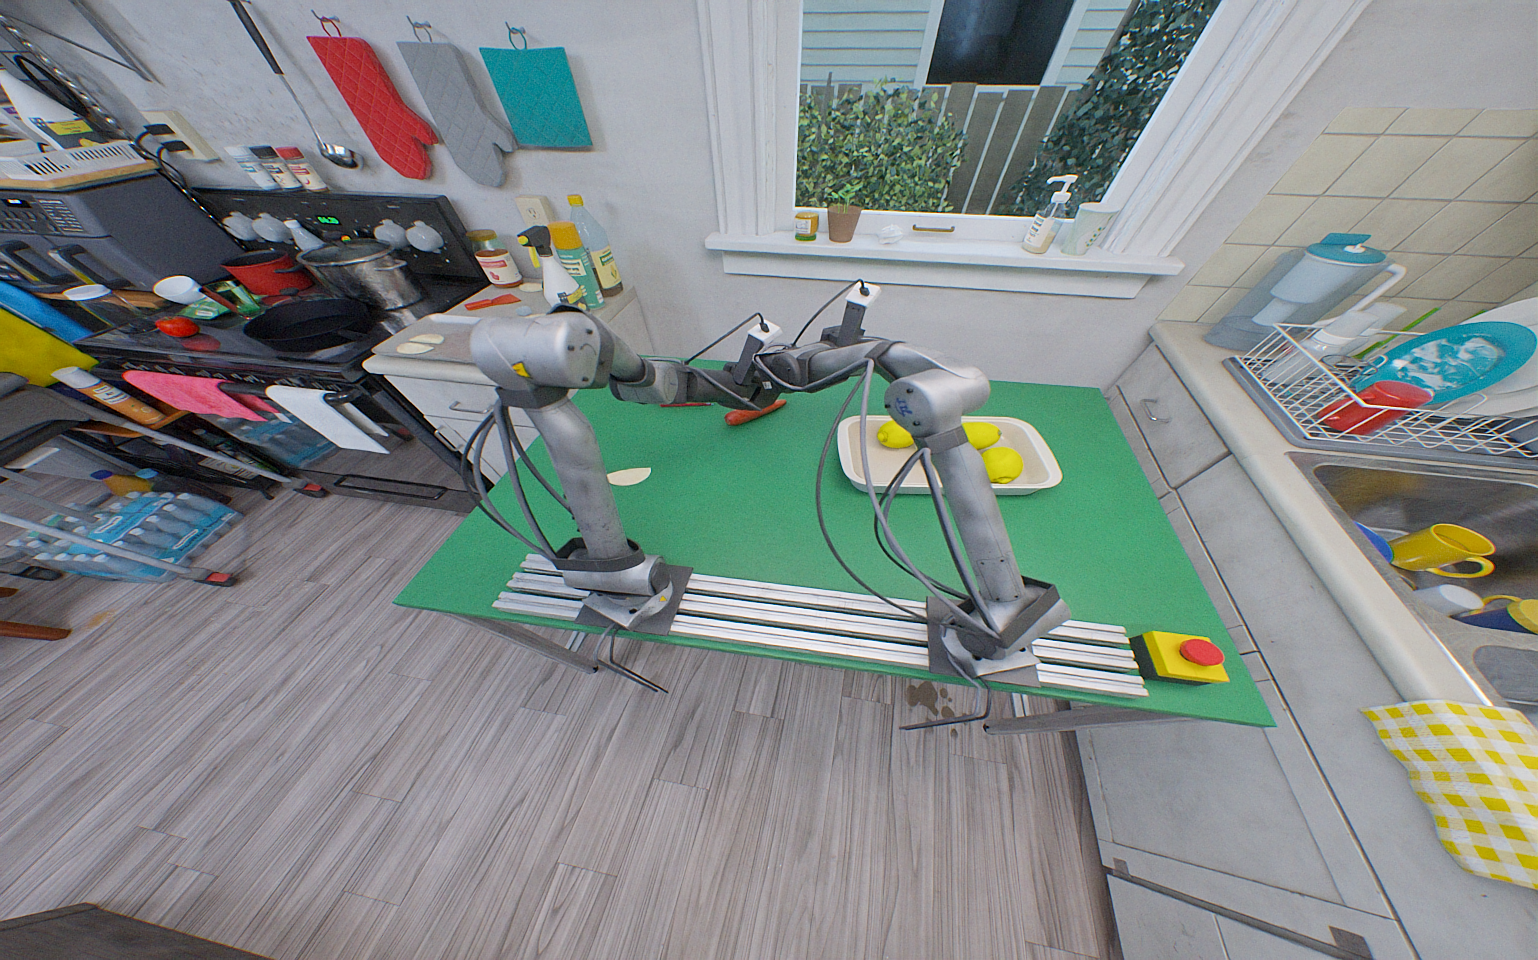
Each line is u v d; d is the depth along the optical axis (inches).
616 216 46.84
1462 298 40.16
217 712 51.24
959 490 17.75
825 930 38.69
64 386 55.52
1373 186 34.56
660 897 40.21
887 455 35.44
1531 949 17.14
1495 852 17.93
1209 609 26.60
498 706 51.52
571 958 37.62
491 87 38.77
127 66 40.94
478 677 53.81
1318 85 30.59
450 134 41.24
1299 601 27.81
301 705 51.71
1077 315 47.75
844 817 44.17
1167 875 32.55
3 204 43.68
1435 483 31.47
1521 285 38.55
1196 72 32.07
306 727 50.09
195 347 43.67
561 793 45.67
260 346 43.74
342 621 58.96
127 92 44.28
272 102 42.82
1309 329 40.91
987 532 18.22
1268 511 30.98
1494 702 20.46
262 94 42.36
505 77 36.99
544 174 44.37
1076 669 23.11
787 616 25.29
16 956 32.64
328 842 43.04
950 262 42.69
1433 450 32.34
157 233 47.60
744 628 24.77
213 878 41.27
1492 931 18.11
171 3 37.42
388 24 36.21
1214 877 29.27
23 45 39.63
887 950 37.84
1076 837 42.99
